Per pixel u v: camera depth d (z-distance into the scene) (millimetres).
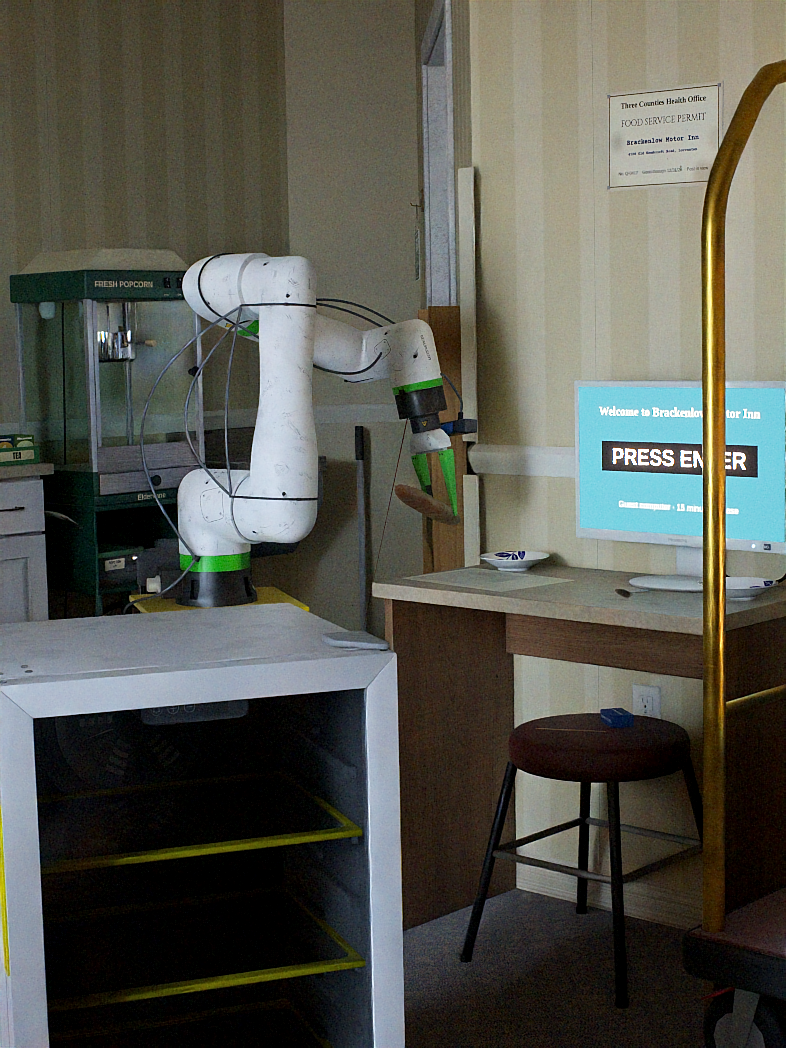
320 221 6256
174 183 5861
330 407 6315
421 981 3390
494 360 3860
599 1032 3121
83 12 5549
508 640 3867
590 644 3714
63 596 5625
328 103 6214
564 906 3819
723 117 3412
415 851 3694
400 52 6207
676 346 3535
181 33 5844
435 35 4944
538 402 3787
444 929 3687
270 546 5959
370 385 6324
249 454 6088
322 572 6386
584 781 3305
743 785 3174
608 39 3577
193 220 5930
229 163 6032
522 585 3497
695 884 3621
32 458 4963
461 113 4124
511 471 3844
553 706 3835
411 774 3671
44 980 2024
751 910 2976
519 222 3778
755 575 3458
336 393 6321
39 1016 2026
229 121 6021
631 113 3553
